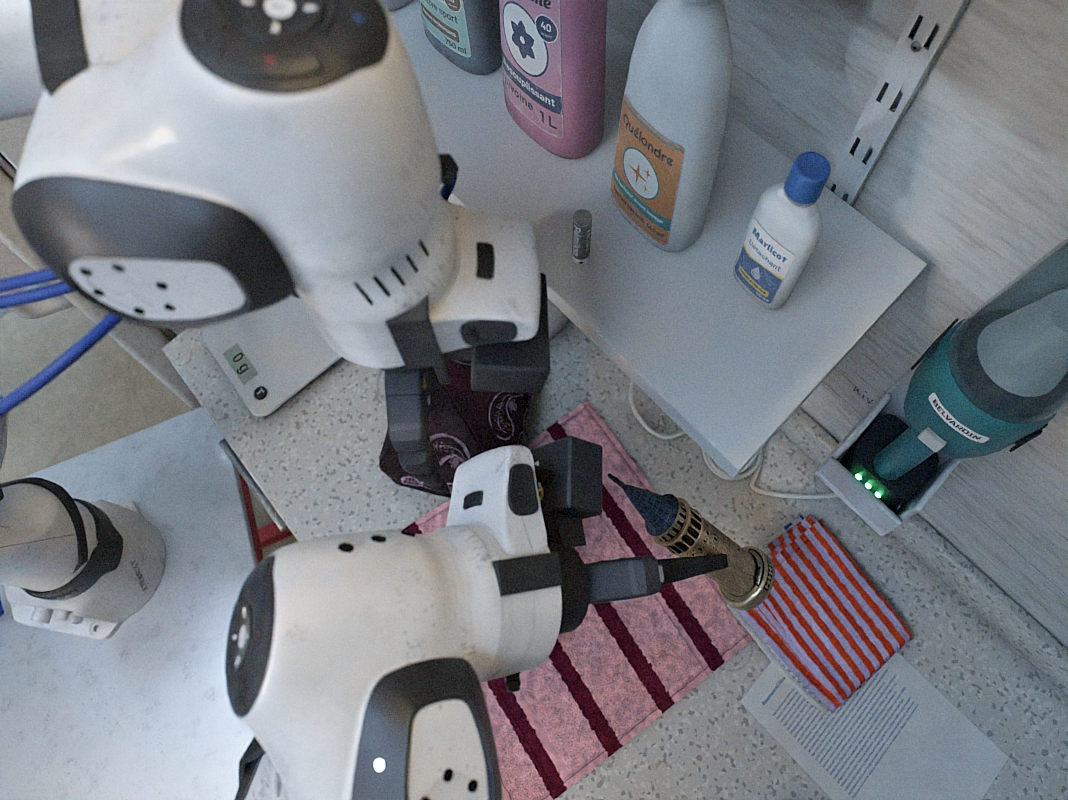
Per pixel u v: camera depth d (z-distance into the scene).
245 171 0.247
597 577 0.441
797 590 0.774
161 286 0.279
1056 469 0.588
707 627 0.784
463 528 0.405
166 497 1.022
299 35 0.228
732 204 0.572
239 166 0.245
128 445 1.056
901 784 0.719
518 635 0.386
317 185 0.251
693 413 0.502
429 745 0.319
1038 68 0.411
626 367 0.527
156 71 0.237
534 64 0.526
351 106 0.235
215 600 0.960
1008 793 0.712
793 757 0.733
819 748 0.735
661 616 0.791
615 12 0.665
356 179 0.255
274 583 0.320
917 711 0.745
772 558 0.789
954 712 0.743
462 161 0.601
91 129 0.249
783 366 0.514
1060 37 0.393
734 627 0.782
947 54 0.447
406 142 0.263
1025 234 0.481
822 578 0.777
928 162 0.505
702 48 0.403
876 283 0.538
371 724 0.315
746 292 0.533
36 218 0.259
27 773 0.884
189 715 0.904
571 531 0.466
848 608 0.763
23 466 1.853
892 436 0.678
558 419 0.894
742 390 0.507
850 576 0.775
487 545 0.394
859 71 0.504
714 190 0.578
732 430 0.496
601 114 0.569
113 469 1.042
